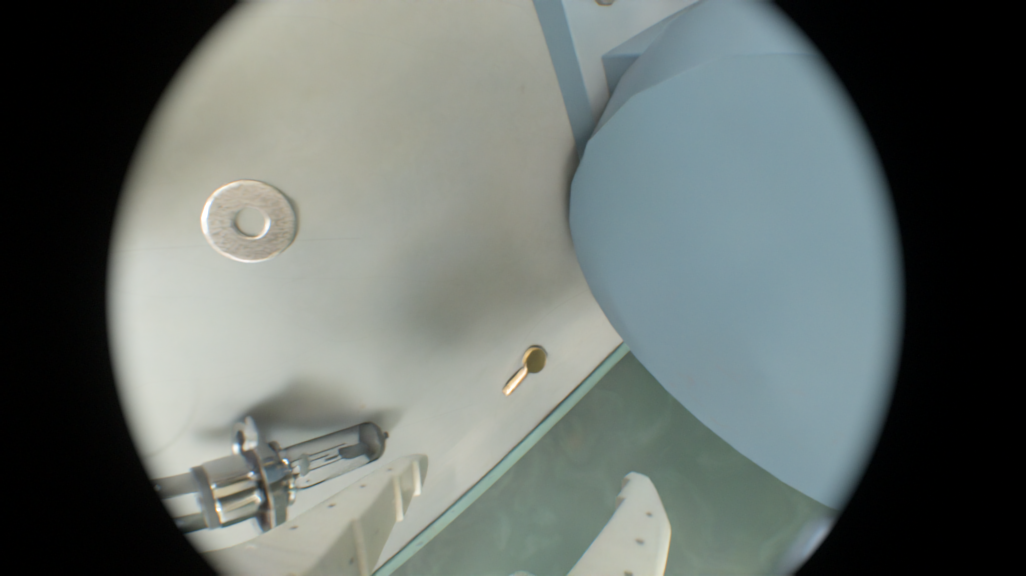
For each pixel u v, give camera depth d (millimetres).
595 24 109
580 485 198
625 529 68
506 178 135
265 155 88
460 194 127
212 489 89
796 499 150
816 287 52
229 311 99
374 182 108
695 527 162
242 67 75
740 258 63
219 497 89
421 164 114
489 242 144
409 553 207
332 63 87
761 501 157
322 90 88
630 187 77
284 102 85
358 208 109
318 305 115
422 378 157
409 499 96
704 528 160
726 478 171
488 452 216
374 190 109
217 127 78
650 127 62
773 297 61
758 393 83
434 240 129
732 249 63
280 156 90
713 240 66
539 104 128
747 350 76
